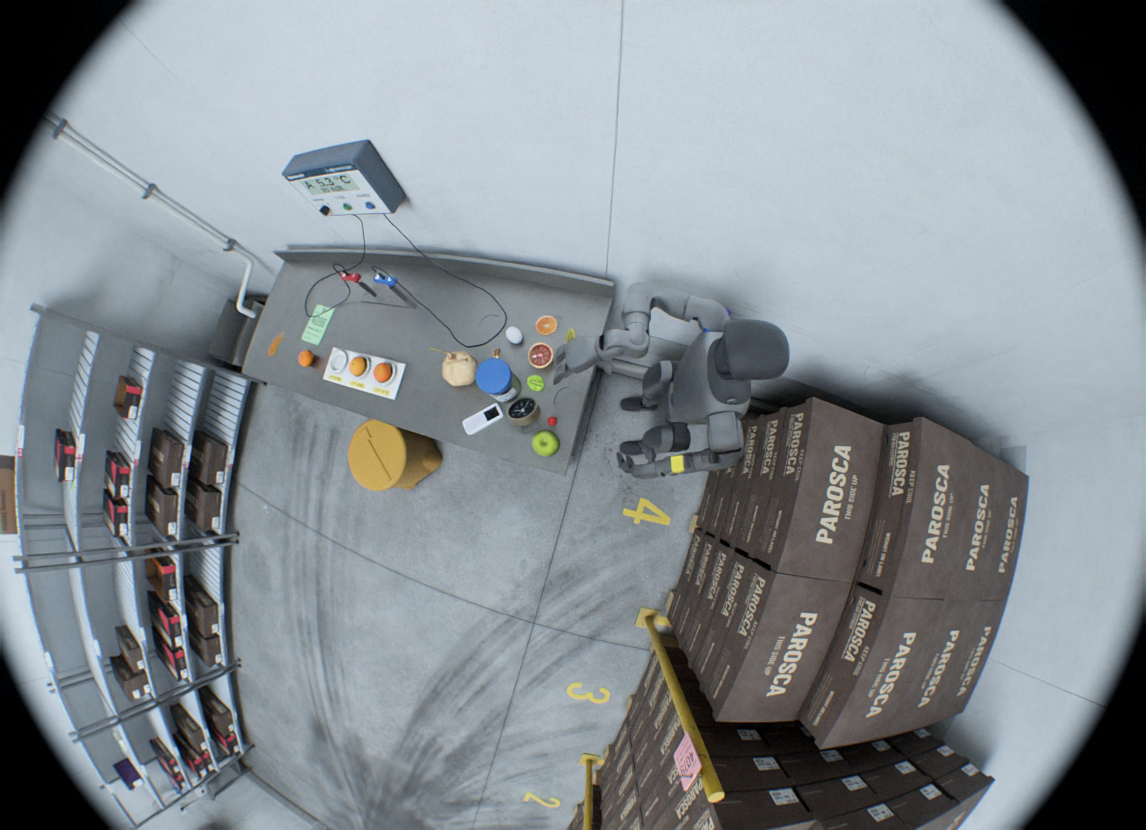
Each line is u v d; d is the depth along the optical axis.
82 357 0.668
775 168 0.426
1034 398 0.473
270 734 1.679
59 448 0.476
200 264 1.407
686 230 0.684
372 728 1.676
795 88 0.266
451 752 1.632
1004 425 0.715
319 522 1.876
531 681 1.683
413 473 1.623
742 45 0.237
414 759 1.630
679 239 0.724
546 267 1.030
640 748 1.124
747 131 0.378
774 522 0.895
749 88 0.301
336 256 1.048
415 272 1.056
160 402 1.440
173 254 1.227
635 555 1.741
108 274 0.766
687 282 0.895
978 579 0.553
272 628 1.808
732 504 1.251
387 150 0.577
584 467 1.814
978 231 0.270
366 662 1.745
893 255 0.461
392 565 1.815
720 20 0.212
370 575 1.815
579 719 1.631
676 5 0.209
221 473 1.739
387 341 1.031
